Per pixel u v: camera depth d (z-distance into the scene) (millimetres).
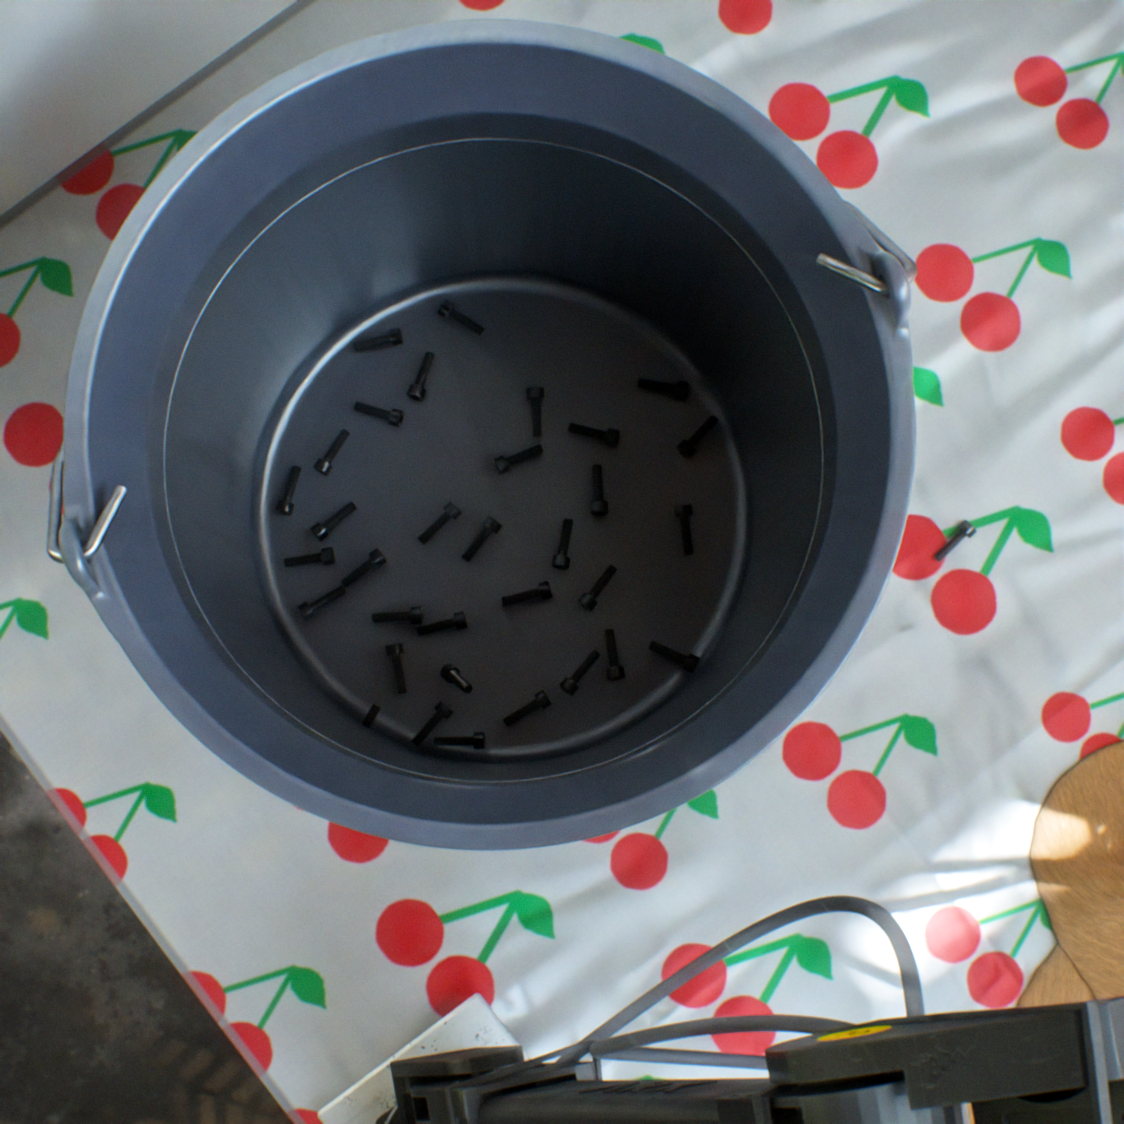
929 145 1108
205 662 872
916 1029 684
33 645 1075
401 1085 965
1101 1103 641
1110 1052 648
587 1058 1049
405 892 1060
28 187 1096
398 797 855
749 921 1058
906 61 1114
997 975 1054
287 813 1065
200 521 975
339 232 989
